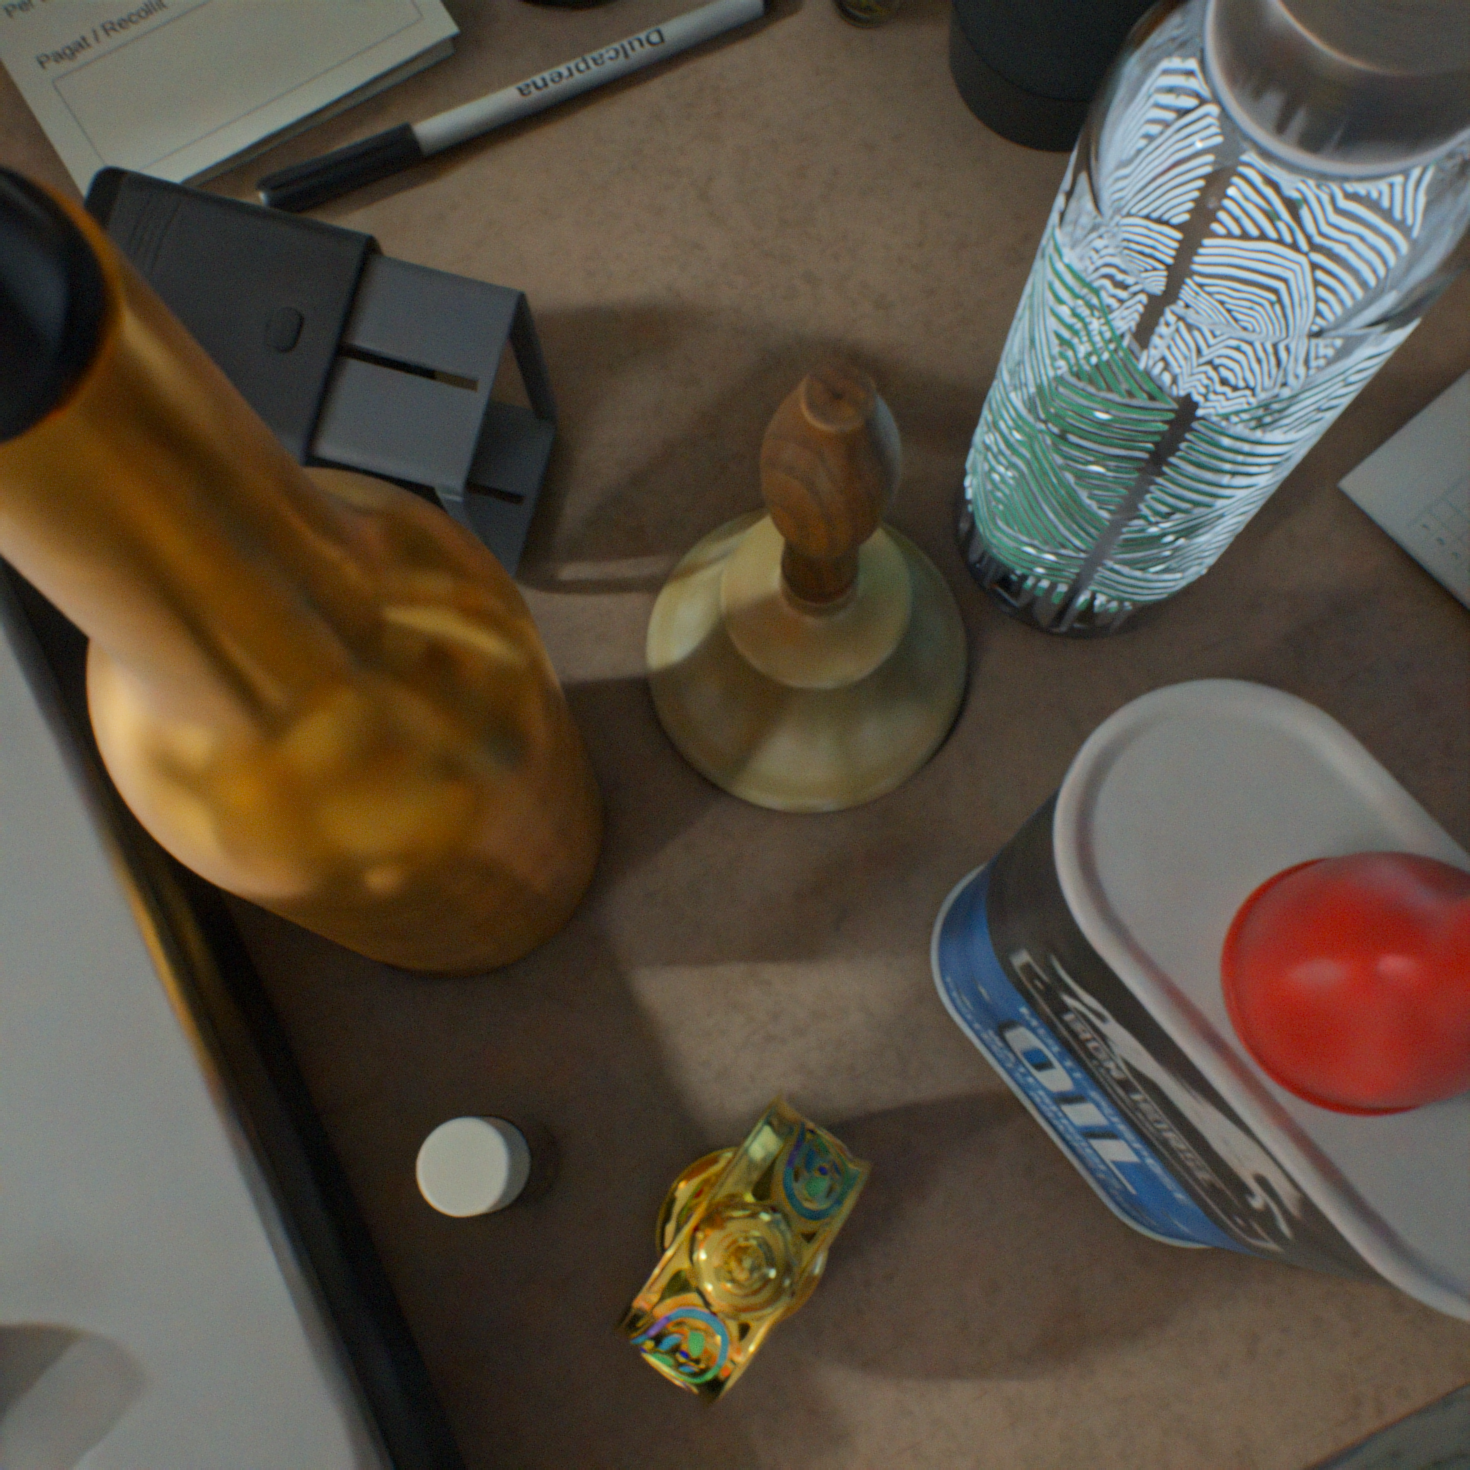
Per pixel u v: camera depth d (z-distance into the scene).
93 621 0.202
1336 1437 0.394
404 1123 0.410
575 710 0.432
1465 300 0.455
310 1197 0.365
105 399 0.161
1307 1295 0.400
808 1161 0.354
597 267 0.459
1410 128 0.239
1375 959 0.218
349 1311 0.359
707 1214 0.327
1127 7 0.406
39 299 0.151
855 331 0.455
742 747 0.414
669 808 0.426
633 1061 0.413
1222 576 0.439
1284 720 0.260
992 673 0.434
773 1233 0.320
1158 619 0.437
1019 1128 0.409
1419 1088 0.226
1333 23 0.229
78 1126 0.350
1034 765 0.428
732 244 0.461
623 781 0.428
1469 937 0.199
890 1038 0.413
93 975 0.356
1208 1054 0.248
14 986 0.356
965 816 0.426
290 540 0.208
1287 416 0.301
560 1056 0.413
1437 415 0.443
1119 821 0.258
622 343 0.455
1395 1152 0.247
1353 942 0.221
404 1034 0.414
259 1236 0.345
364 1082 0.412
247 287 0.370
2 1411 0.338
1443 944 0.205
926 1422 0.395
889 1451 0.393
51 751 0.367
